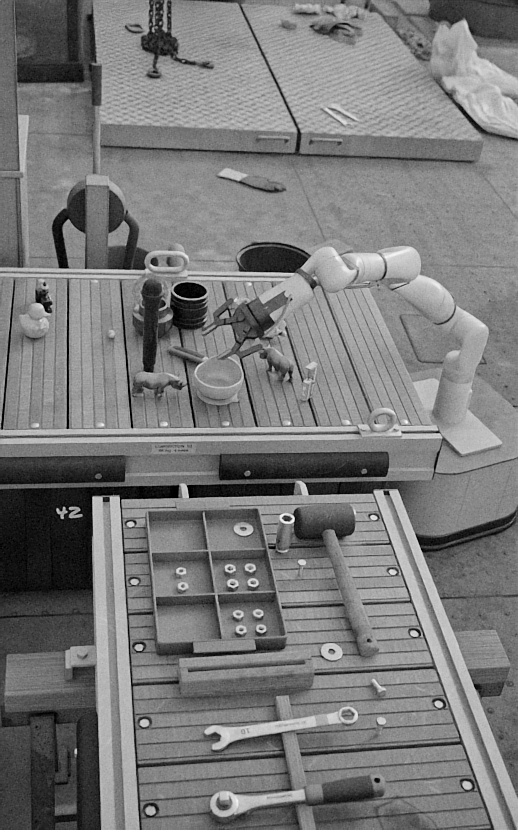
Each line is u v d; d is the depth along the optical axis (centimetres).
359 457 243.8
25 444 228.7
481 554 304.7
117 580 178.2
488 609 286.6
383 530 196.4
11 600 270.6
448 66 629.9
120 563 181.6
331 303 294.5
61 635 263.0
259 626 171.6
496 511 306.8
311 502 200.6
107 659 164.1
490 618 283.9
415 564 191.2
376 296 426.0
